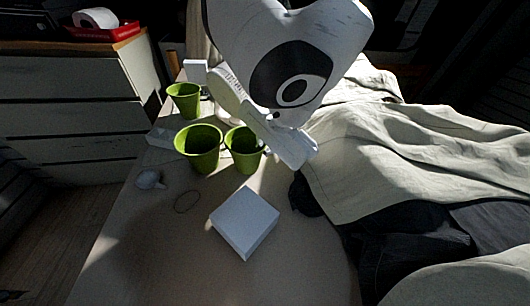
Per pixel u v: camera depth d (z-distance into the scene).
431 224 0.272
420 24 1.737
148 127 1.021
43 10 0.634
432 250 0.251
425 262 0.253
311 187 0.360
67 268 0.950
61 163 1.188
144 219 0.374
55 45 0.681
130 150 1.118
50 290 0.880
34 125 0.892
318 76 0.183
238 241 0.306
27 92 0.781
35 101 0.852
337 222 0.304
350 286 0.315
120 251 0.328
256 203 0.362
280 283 0.311
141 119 0.976
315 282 0.316
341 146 0.350
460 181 0.315
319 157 0.380
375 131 0.351
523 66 1.705
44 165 1.104
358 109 0.387
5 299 0.708
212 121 0.658
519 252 0.216
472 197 0.292
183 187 0.440
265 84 0.170
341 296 0.304
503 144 0.364
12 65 0.703
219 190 0.441
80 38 0.710
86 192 1.283
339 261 0.344
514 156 0.353
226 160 0.518
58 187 1.281
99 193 1.286
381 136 0.344
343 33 0.178
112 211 0.382
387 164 0.292
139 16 2.412
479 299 0.202
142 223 0.368
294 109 0.270
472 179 0.322
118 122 0.964
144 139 1.077
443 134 0.404
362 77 0.683
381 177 0.281
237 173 0.486
